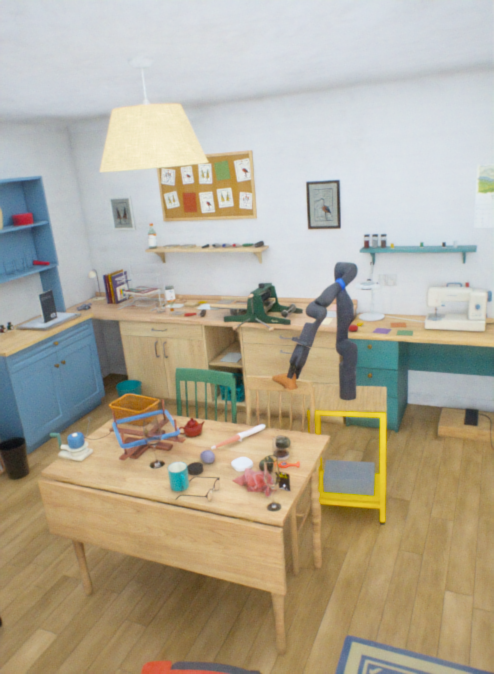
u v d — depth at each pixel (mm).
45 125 4672
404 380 4255
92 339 4757
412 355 4352
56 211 4896
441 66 3161
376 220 4144
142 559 3033
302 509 3328
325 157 4138
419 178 3926
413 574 2763
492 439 3841
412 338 3778
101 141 4862
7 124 4302
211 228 4718
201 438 2727
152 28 1589
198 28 1641
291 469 2399
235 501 2215
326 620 2542
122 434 2501
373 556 2905
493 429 3853
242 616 2605
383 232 4153
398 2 1541
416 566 2812
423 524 3109
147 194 4857
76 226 5142
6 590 2897
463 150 3755
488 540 2945
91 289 5392
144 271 5147
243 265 4715
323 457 3856
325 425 4288
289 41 1978
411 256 4130
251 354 4326
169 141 2002
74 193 5089
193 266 4916
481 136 3685
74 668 2414
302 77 3092
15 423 4113
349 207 4191
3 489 3816
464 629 2434
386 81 3732
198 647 2463
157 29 1607
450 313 4156
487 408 4272
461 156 3772
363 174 4070
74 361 4569
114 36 1648
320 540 3056
